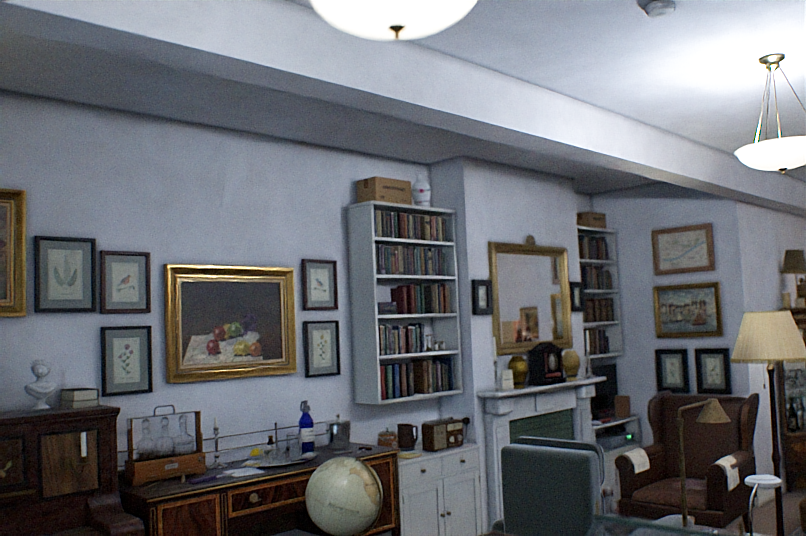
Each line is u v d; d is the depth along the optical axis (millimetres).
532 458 3484
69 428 3248
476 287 5265
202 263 4190
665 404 5574
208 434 4122
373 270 4778
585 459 3287
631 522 1928
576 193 7055
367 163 5161
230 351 4250
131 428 3603
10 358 3424
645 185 6810
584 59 3461
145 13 2310
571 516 3318
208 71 2656
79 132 3748
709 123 4705
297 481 3872
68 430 3238
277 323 4496
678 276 6557
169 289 3977
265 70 2676
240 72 2684
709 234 6310
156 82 3519
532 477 3481
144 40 2343
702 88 3964
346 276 4938
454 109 3344
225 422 4205
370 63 2994
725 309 6240
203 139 4260
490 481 5208
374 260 4788
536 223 5937
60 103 3690
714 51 3402
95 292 3706
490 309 5360
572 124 4048
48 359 3547
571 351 5889
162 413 3941
